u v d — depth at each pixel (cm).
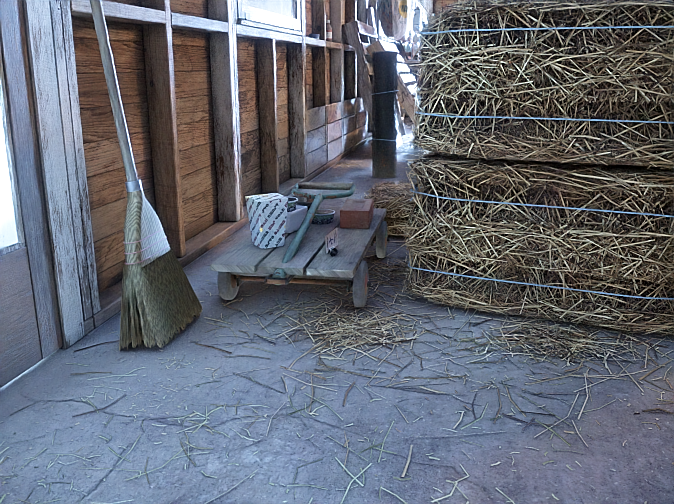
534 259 178.3
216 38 271.9
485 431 129.1
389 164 428.9
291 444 125.3
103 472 116.4
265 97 338.8
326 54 492.2
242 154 320.6
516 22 167.9
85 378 152.5
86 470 116.9
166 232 234.6
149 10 203.1
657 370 154.0
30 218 152.6
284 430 130.2
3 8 139.6
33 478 114.4
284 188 372.7
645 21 156.8
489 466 117.6
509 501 107.2
